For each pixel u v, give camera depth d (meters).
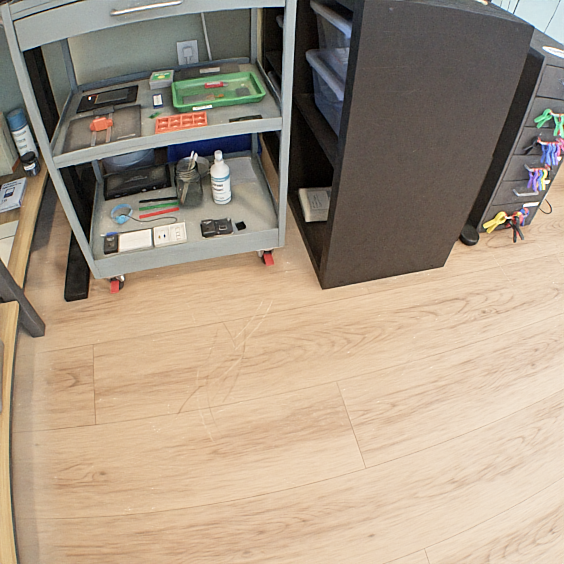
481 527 0.735
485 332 1.061
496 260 1.230
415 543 0.725
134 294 1.108
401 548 0.720
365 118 0.729
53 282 1.123
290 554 0.716
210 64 0.984
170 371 0.971
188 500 0.781
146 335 1.030
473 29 0.602
